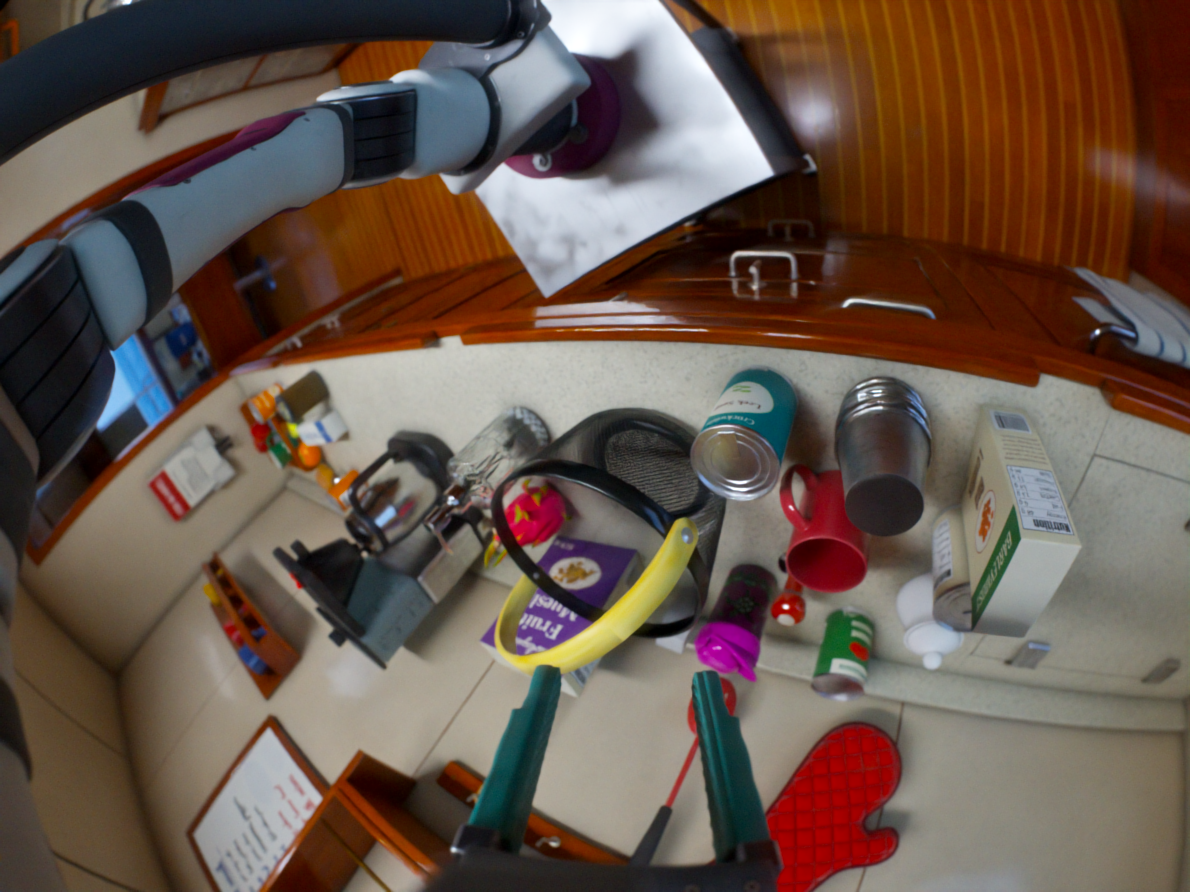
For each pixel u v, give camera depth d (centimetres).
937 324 29.2
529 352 50.8
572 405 53.4
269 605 95.2
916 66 51.9
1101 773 27.7
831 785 42.4
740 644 47.6
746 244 79.4
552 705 17.2
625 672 67.8
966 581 29.5
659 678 65.7
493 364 55.0
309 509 128.0
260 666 71.6
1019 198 58.8
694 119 36.0
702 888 7.6
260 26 8.1
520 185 50.2
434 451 71.5
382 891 42.0
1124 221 41.0
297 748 62.3
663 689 64.1
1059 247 59.0
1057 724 37.4
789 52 64.6
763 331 33.0
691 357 41.5
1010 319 37.9
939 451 34.0
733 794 11.6
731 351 39.0
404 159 24.9
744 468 34.2
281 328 264.9
